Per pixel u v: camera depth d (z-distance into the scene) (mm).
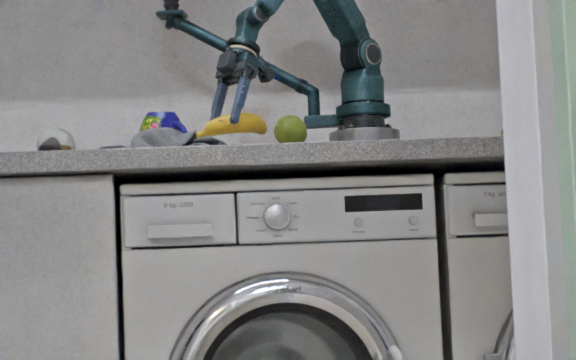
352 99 3440
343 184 3175
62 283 3093
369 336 3103
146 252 3136
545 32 1641
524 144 1692
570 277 1270
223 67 3247
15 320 3080
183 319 3128
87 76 3723
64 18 3733
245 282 3119
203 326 3083
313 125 3498
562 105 1277
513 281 1769
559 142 1289
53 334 3082
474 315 3172
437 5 3800
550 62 1638
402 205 3177
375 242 3170
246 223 3152
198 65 3745
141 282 3129
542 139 1629
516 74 1719
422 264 3172
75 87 3719
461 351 3163
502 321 3175
